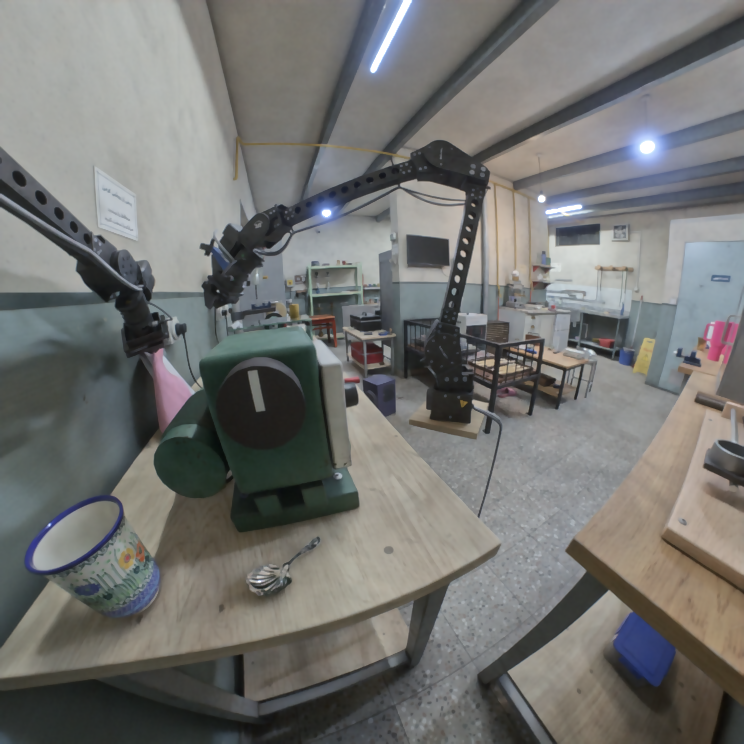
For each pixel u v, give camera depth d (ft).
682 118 3.162
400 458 1.447
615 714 0.801
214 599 0.586
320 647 1.660
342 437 0.923
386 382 7.267
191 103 2.144
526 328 10.657
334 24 2.632
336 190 1.413
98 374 1.084
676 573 0.477
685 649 0.315
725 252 4.650
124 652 0.353
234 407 0.617
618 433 5.430
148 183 1.572
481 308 11.469
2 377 0.483
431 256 9.479
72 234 0.563
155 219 1.812
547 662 1.308
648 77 2.448
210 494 0.791
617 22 1.828
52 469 0.646
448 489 1.174
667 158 4.808
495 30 2.597
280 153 7.535
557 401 7.180
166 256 2.151
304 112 5.333
